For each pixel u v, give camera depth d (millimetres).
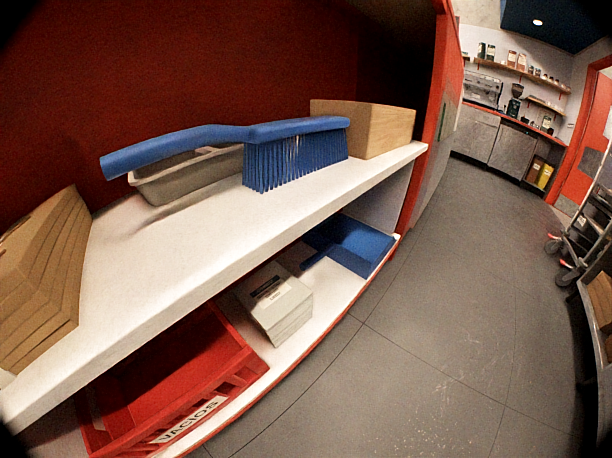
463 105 1835
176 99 231
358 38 400
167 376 283
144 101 192
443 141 524
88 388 158
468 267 725
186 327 376
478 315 533
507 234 916
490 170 2166
